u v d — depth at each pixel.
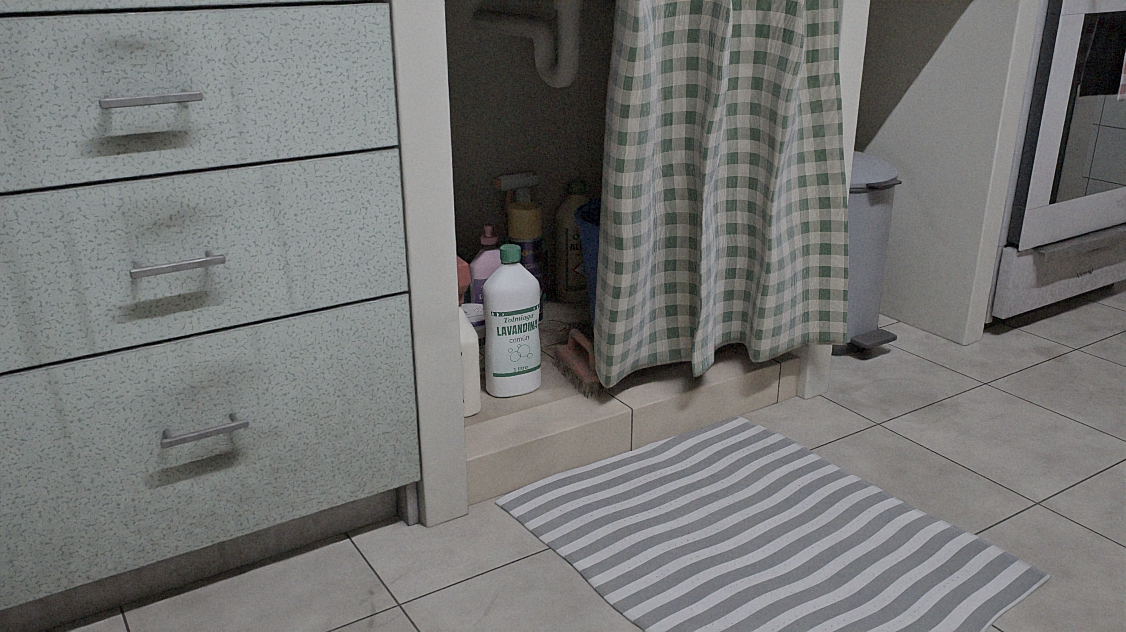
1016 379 1.839
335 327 1.202
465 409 1.518
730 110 1.514
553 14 1.902
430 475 1.352
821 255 1.634
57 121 0.965
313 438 1.234
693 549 1.325
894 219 2.071
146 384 1.096
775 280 1.571
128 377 1.082
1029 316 2.143
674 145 1.471
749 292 1.638
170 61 1.004
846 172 1.625
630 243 1.420
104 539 1.126
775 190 1.505
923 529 1.365
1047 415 1.700
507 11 1.847
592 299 1.794
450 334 1.297
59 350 1.034
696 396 1.626
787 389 1.751
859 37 1.542
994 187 1.870
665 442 1.608
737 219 1.592
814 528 1.371
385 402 1.275
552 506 1.424
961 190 1.918
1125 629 1.175
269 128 1.081
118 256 1.036
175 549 1.178
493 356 1.562
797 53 1.420
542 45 1.629
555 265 2.097
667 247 1.539
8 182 0.958
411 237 1.220
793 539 1.346
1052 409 1.722
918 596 1.228
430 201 1.218
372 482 1.303
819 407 1.732
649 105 1.340
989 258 1.937
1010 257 1.948
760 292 1.575
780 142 1.470
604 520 1.391
